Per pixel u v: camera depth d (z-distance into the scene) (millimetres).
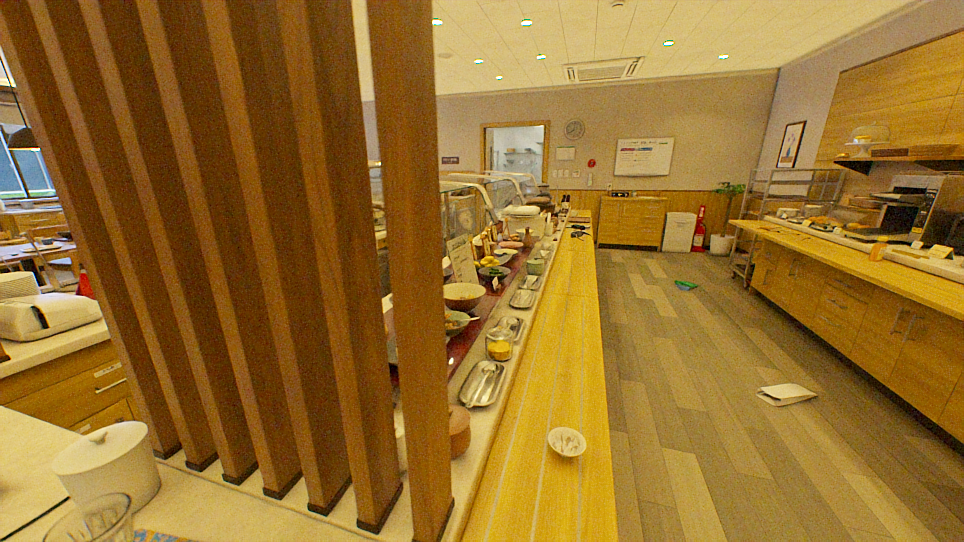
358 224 460
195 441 687
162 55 420
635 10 2874
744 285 3902
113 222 548
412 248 393
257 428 596
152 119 490
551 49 3826
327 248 431
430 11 383
